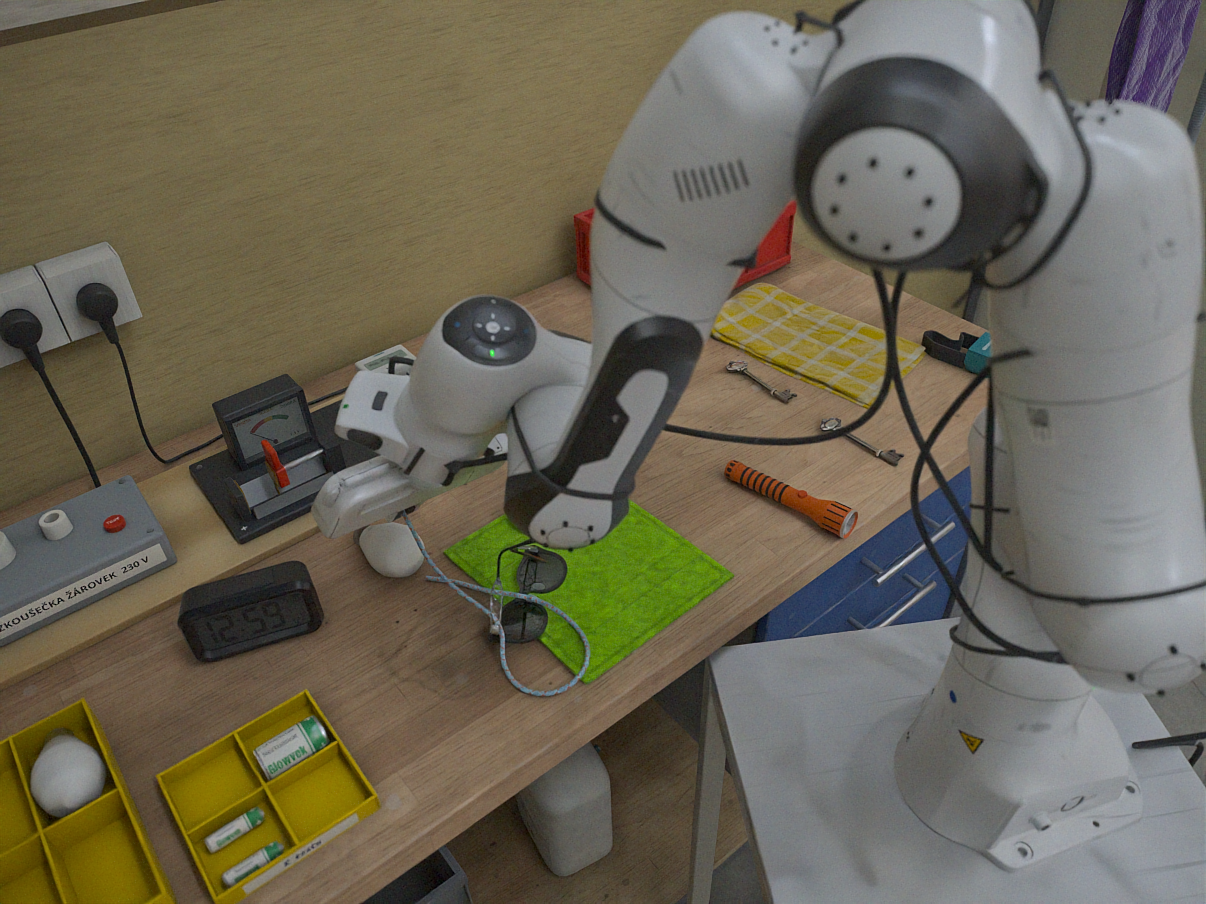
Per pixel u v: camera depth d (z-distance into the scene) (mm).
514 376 686
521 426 725
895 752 861
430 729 843
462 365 672
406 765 815
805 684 928
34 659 900
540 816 1335
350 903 746
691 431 762
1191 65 1880
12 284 957
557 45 1292
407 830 766
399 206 1259
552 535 707
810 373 1260
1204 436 2176
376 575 997
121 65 955
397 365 1264
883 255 433
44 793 739
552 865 1414
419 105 1203
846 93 403
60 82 926
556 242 1476
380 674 893
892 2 454
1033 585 583
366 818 775
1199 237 450
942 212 404
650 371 590
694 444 1159
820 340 1329
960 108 386
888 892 760
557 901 1402
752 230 541
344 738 838
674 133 501
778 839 800
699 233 534
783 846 795
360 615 953
